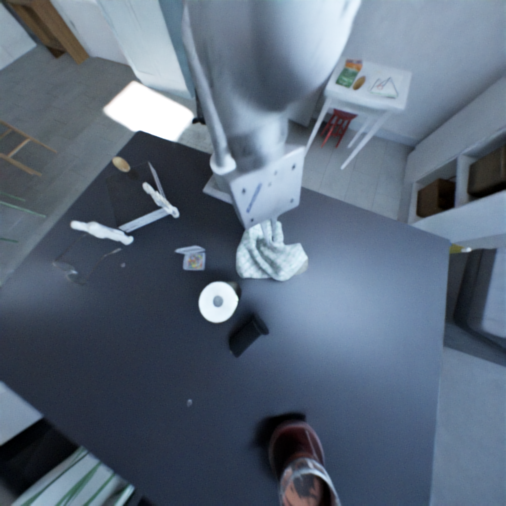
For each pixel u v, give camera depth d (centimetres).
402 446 26.3
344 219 39.4
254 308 33.4
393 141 138.3
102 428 27.7
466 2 74.8
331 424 27.3
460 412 69.4
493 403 62.6
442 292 33.7
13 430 40.1
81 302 34.3
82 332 32.5
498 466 56.3
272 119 10.8
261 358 30.6
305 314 32.8
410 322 32.0
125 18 117.9
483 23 77.6
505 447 56.5
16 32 182.7
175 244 38.1
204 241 38.2
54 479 32.8
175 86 151.9
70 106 161.1
